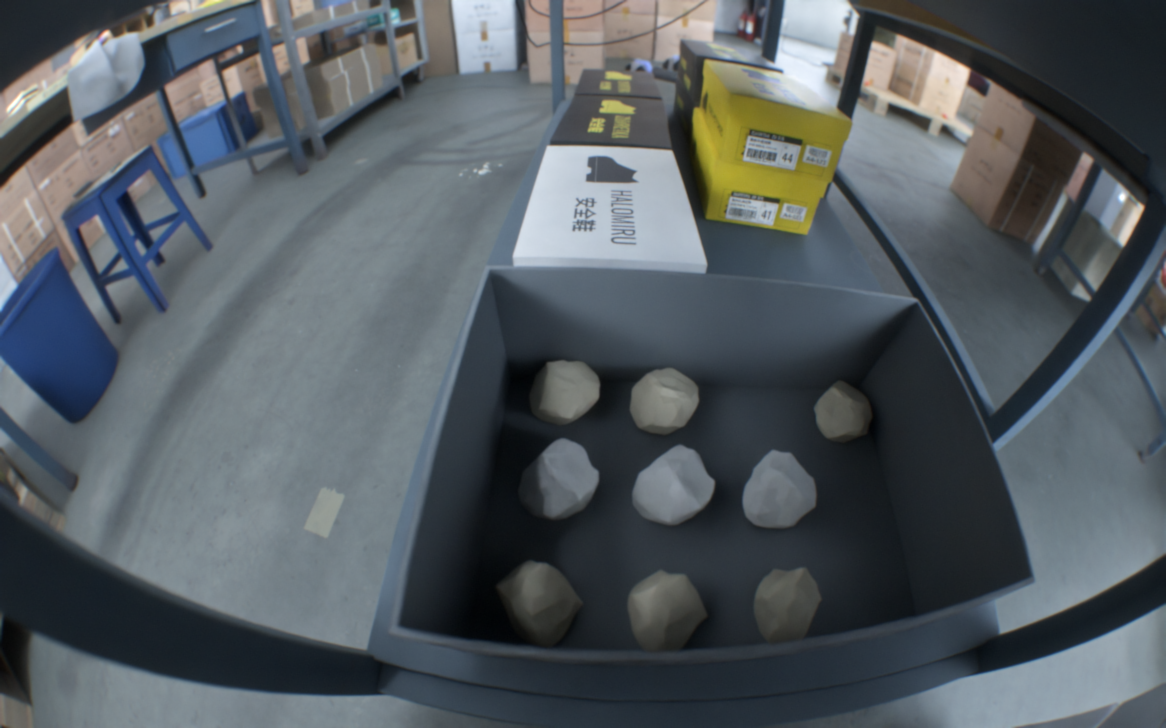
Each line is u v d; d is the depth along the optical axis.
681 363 0.453
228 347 0.781
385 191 1.195
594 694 0.290
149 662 0.090
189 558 0.482
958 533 0.269
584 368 0.448
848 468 0.408
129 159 0.650
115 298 0.971
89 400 0.640
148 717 0.285
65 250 1.173
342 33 2.061
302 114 1.372
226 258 1.027
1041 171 0.953
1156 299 0.841
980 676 0.356
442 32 2.112
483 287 0.350
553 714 0.289
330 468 0.608
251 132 1.976
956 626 0.286
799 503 0.337
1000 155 1.069
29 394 0.676
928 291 0.638
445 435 0.271
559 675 0.300
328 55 1.571
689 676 0.296
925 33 0.540
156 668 0.093
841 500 0.386
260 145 1.280
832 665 0.288
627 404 0.464
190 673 0.112
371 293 0.873
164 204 1.495
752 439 0.435
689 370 0.462
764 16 3.943
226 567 0.486
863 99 2.453
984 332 0.821
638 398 0.422
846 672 0.282
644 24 2.350
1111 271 0.215
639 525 0.380
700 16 2.243
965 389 0.282
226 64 1.036
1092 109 0.124
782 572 0.308
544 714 0.289
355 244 1.005
